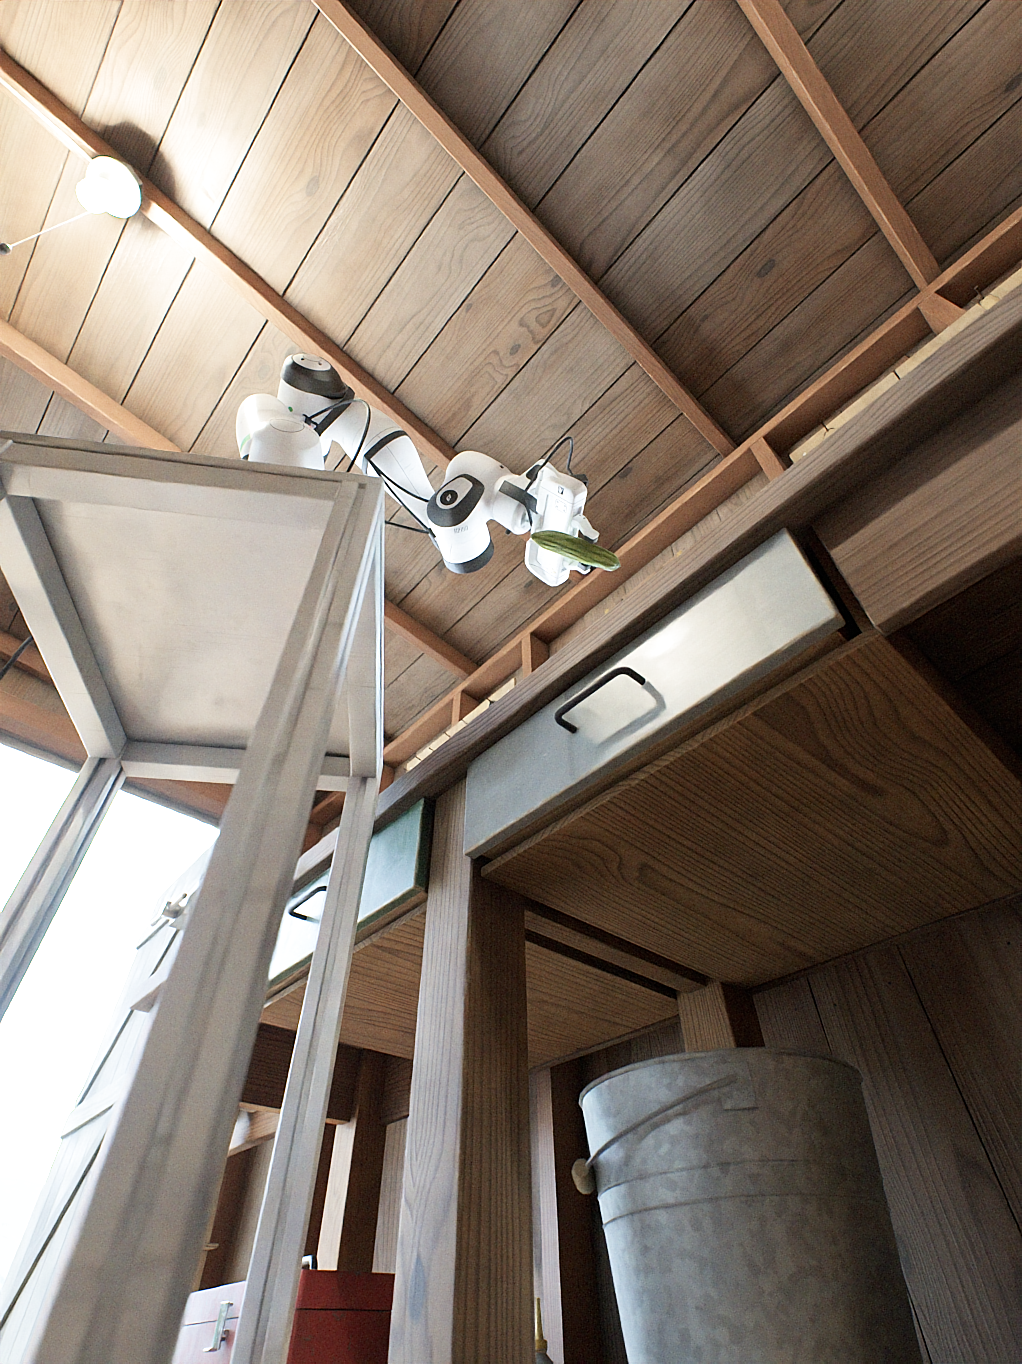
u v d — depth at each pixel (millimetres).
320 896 1032
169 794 2780
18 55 1523
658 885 818
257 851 371
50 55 1520
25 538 671
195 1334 1055
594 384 1910
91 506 687
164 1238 252
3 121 1602
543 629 2304
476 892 778
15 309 1869
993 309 553
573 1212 1197
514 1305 552
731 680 599
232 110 1565
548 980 1011
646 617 726
